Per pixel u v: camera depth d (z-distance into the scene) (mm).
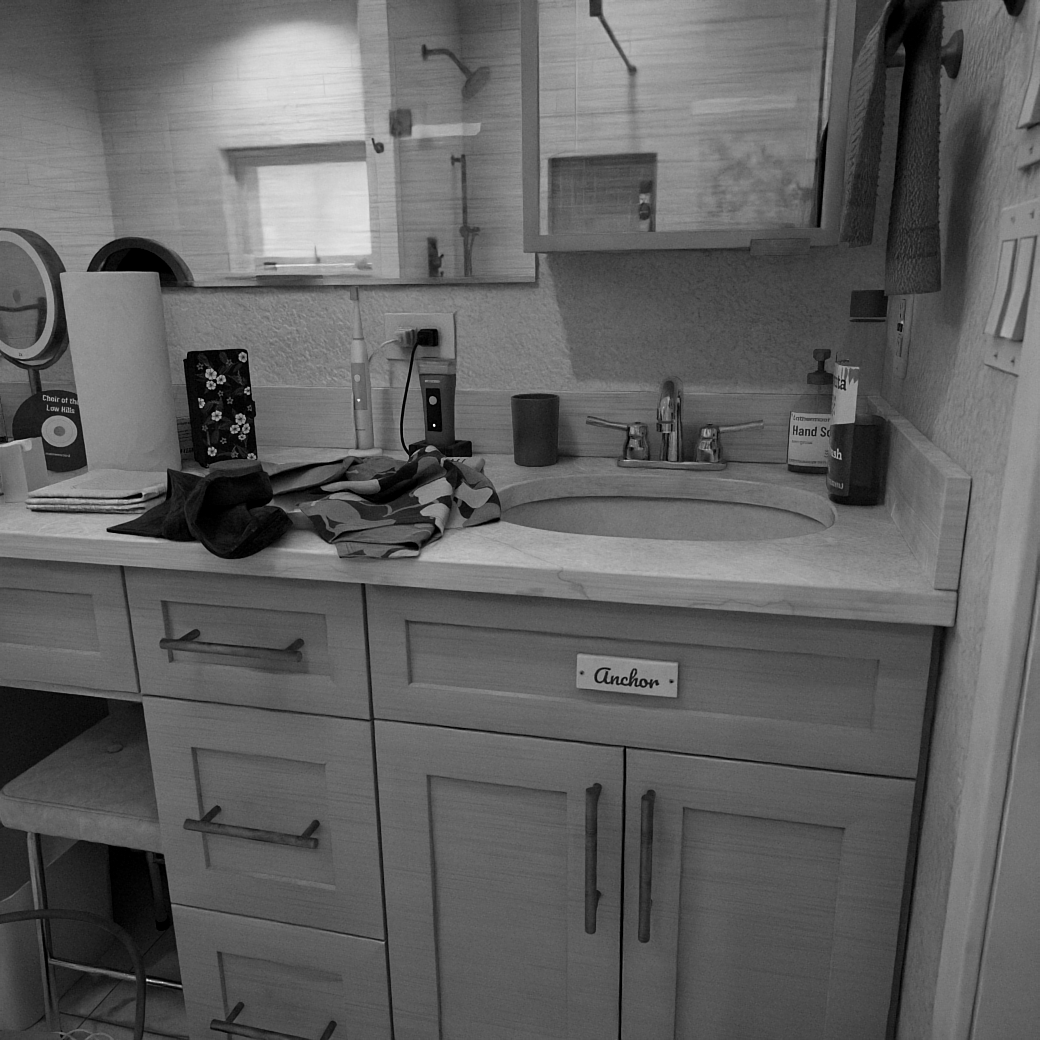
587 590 822
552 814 929
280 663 963
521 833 944
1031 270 579
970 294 762
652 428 1309
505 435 1368
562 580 826
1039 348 533
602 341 1315
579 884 935
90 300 1149
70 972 1458
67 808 1207
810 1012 915
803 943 896
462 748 927
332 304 1403
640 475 1215
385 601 903
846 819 842
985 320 709
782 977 912
